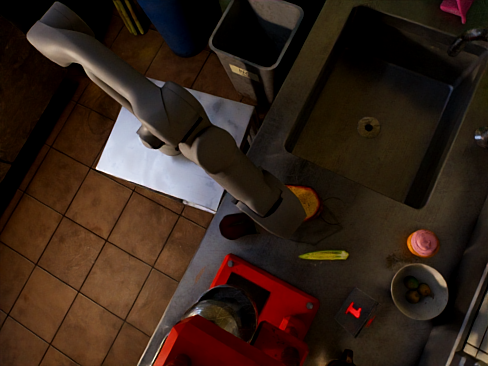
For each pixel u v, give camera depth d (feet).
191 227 5.525
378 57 3.415
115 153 3.089
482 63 2.708
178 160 2.993
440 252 2.389
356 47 3.434
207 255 2.606
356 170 3.245
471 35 1.681
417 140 3.223
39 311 5.583
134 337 5.293
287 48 4.441
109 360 5.273
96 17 6.564
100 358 5.298
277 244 2.553
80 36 1.382
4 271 5.812
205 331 1.187
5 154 5.343
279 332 1.815
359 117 3.344
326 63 2.873
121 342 5.304
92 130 6.126
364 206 2.523
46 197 5.984
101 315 5.432
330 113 3.391
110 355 5.286
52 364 5.378
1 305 5.695
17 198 6.059
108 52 1.406
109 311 5.436
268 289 2.427
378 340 2.330
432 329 2.282
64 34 1.384
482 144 2.474
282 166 2.667
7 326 5.605
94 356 5.317
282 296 2.405
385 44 3.185
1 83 4.778
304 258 2.466
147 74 6.205
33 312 5.594
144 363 2.508
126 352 5.263
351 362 2.136
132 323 5.340
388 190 3.168
